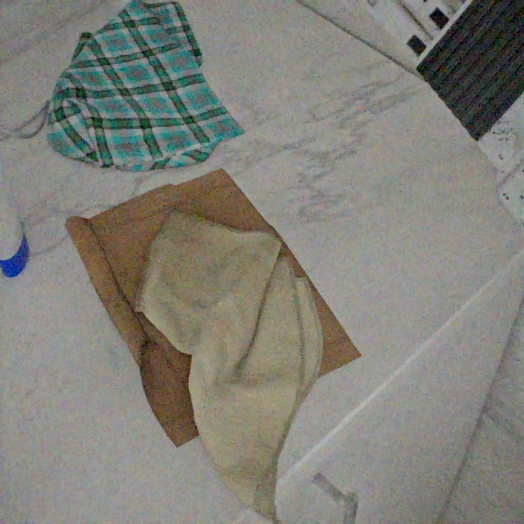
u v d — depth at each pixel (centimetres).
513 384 108.5
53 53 91.3
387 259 76.7
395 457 95.7
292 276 75.2
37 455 67.2
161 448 67.5
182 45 90.2
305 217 79.2
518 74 47.9
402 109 86.2
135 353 70.0
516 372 106.6
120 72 86.1
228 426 66.7
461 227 78.4
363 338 72.5
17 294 75.2
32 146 84.3
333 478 83.2
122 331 71.6
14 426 68.6
